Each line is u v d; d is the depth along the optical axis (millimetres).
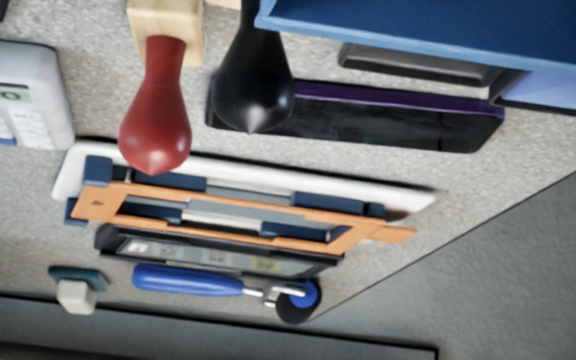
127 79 741
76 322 2432
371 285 1200
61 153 888
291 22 507
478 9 522
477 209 929
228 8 635
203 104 769
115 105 785
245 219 968
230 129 773
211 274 1192
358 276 1166
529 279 2667
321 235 970
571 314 2671
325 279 1189
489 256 2659
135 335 2450
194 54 645
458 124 737
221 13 641
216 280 1189
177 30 618
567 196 2725
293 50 678
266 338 2503
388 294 2595
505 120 751
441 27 517
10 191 993
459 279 2634
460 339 2608
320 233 970
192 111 783
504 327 2633
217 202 921
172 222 955
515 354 2626
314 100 716
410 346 2559
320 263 1050
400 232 906
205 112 755
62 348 2416
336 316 2562
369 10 513
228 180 875
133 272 1185
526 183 861
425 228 991
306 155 845
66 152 885
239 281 1195
